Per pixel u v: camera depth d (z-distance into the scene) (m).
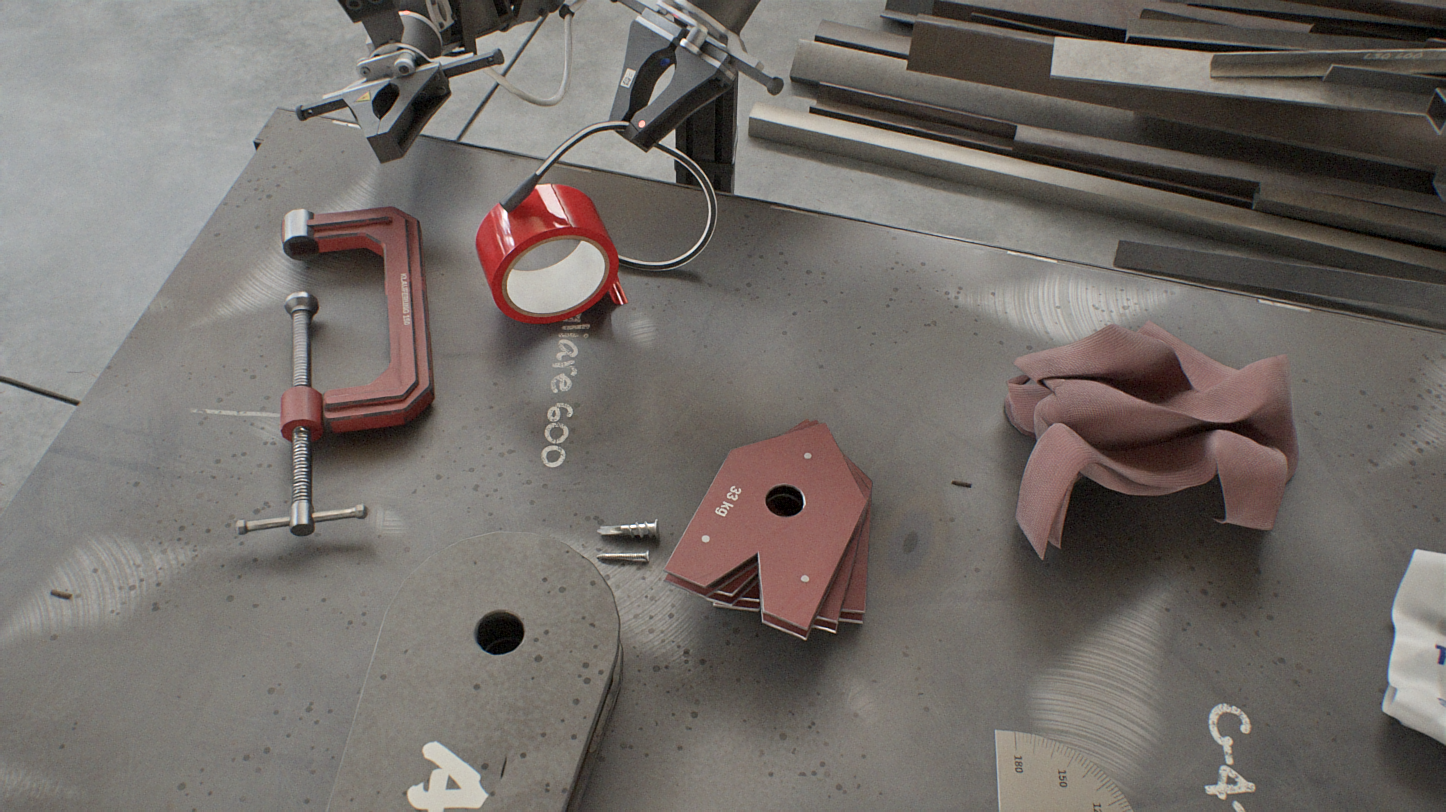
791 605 0.831
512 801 0.756
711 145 1.378
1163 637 0.873
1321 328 1.037
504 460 0.955
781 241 1.089
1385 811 0.804
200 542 0.911
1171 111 2.432
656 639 0.869
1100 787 0.809
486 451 0.959
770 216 1.107
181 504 0.930
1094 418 0.891
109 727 0.830
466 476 0.946
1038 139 2.480
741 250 1.083
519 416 0.979
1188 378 1.000
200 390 0.991
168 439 0.964
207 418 0.975
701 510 0.873
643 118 0.972
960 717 0.838
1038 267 1.074
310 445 0.941
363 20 1.061
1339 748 0.828
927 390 0.997
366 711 0.788
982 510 0.932
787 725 0.834
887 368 1.009
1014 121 2.584
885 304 1.049
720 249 1.083
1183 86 2.326
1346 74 2.276
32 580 0.892
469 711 0.789
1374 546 0.917
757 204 1.121
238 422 0.973
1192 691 0.850
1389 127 2.335
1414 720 0.812
